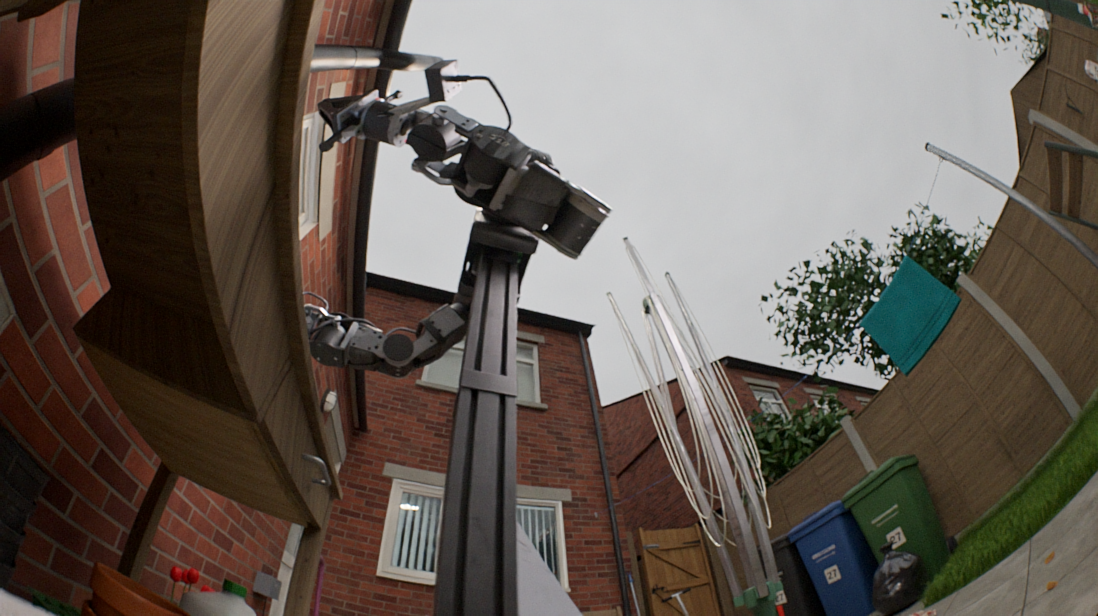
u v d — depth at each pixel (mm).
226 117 174
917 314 1141
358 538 2584
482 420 343
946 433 1514
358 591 2193
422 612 2243
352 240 2202
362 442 3383
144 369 280
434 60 1852
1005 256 1145
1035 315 826
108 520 339
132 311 321
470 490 280
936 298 1046
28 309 184
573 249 445
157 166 240
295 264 341
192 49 115
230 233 227
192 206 179
